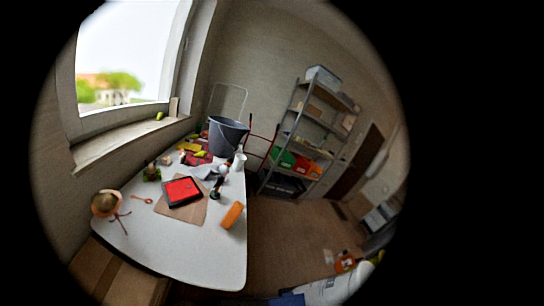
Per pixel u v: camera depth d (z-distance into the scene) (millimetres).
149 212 341
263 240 970
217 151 779
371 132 958
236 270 243
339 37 488
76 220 174
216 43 918
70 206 159
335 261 652
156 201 391
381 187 999
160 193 430
